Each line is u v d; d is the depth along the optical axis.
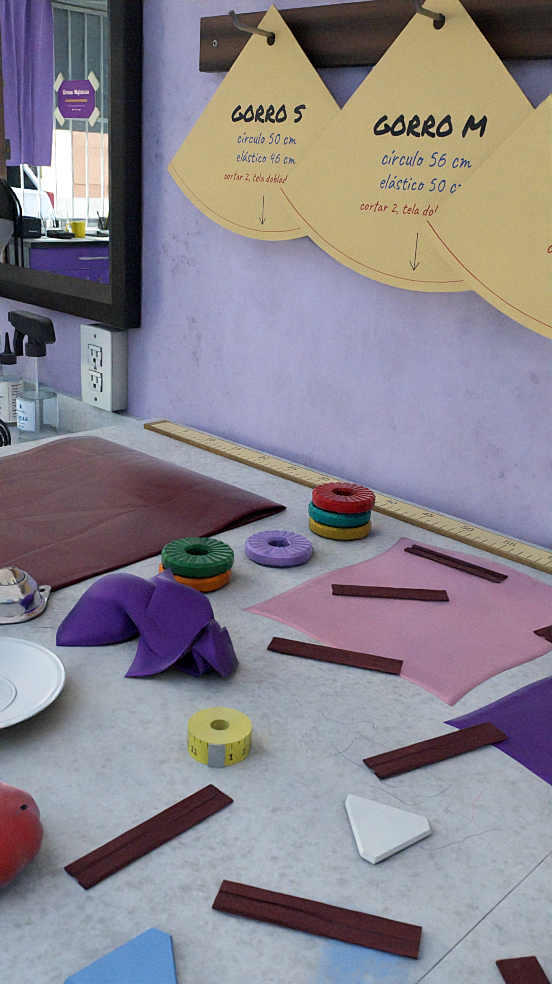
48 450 1.101
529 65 0.848
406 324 1.003
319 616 0.746
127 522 0.908
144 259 1.293
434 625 0.742
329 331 1.082
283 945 0.428
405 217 0.913
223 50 1.086
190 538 0.816
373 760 0.562
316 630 0.723
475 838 0.505
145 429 1.239
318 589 0.794
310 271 1.084
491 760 0.574
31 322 1.357
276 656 0.682
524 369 0.914
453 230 0.858
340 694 0.637
